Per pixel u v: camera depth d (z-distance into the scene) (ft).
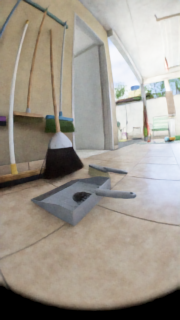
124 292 0.186
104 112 5.890
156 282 0.197
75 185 1.485
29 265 0.311
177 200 0.849
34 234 0.567
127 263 0.356
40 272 0.284
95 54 6.131
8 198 0.996
